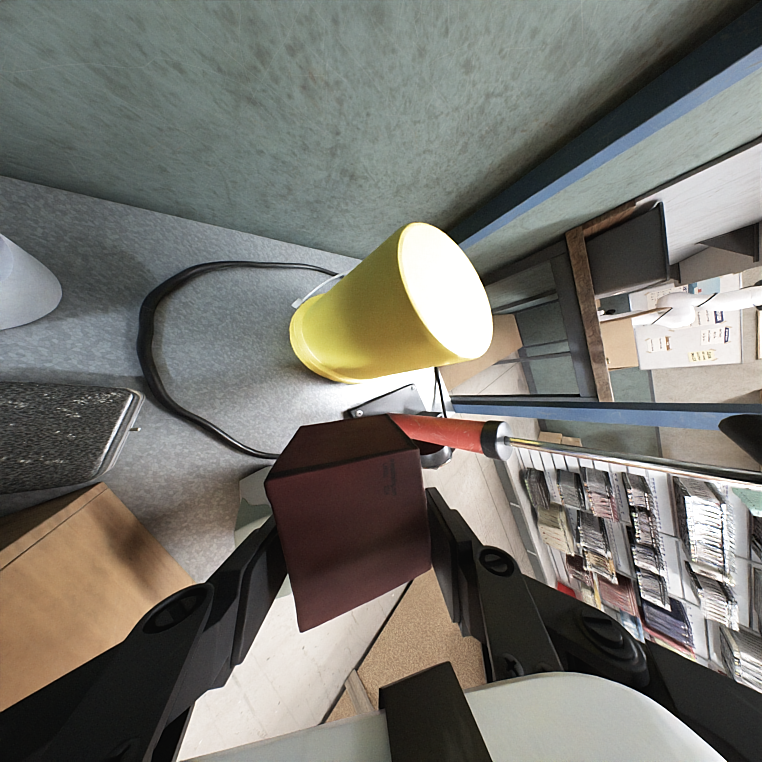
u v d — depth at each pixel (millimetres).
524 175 253
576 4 123
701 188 384
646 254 424
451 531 64
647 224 407
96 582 99
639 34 144
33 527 91
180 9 95
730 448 2106
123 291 159
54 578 86
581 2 123
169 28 99
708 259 1115
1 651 64
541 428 3355
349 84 134
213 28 102
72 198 149
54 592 83
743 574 1215
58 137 126
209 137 143
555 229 430
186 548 163
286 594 122
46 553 88
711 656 1552
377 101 146
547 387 3019
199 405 180
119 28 96
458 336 147
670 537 1371
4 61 97
